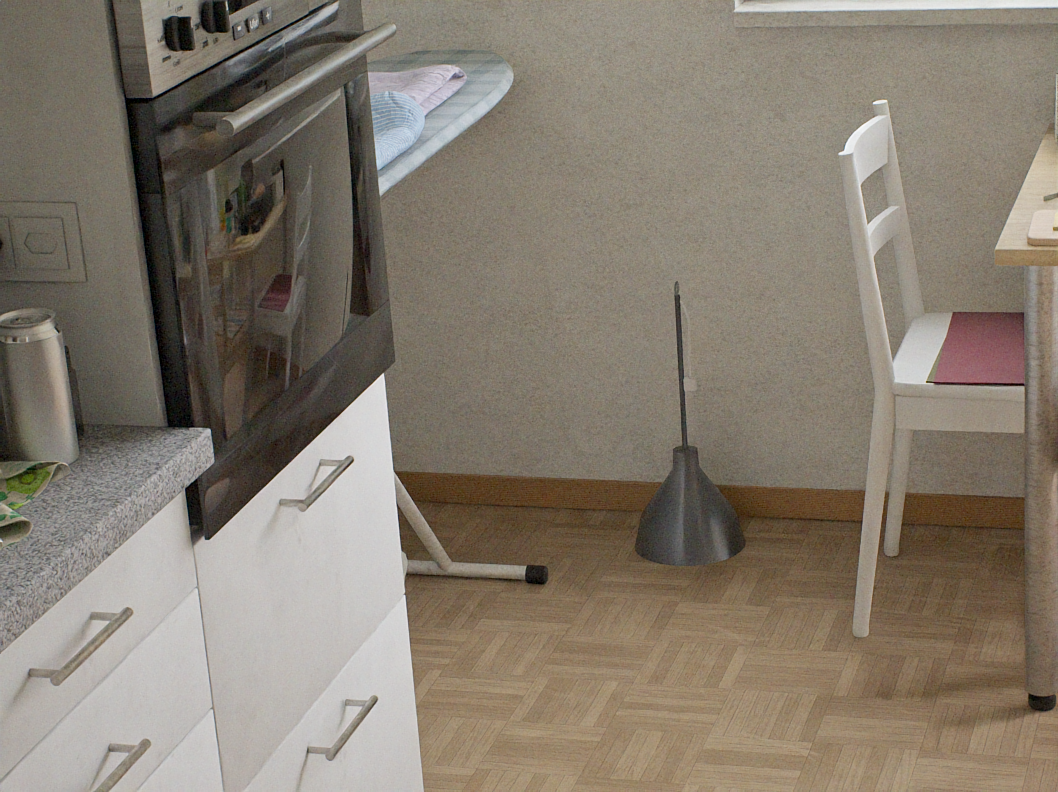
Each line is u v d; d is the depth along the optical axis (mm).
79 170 2571
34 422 2511
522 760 3822
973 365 4014
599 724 3918
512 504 4796
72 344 2647
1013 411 3948
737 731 3866
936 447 4536
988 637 4124
